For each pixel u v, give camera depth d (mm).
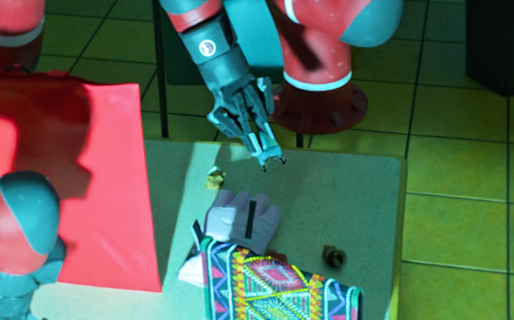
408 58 3738
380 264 1725
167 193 1900
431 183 3132
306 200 1870
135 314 1646
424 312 2687
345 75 2031
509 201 3053
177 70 2476
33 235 1264
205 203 1872
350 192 1886
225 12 1598
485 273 2802
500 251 2873
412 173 3175
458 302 2714
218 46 1551
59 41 3916
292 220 1825
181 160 1983
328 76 2007
